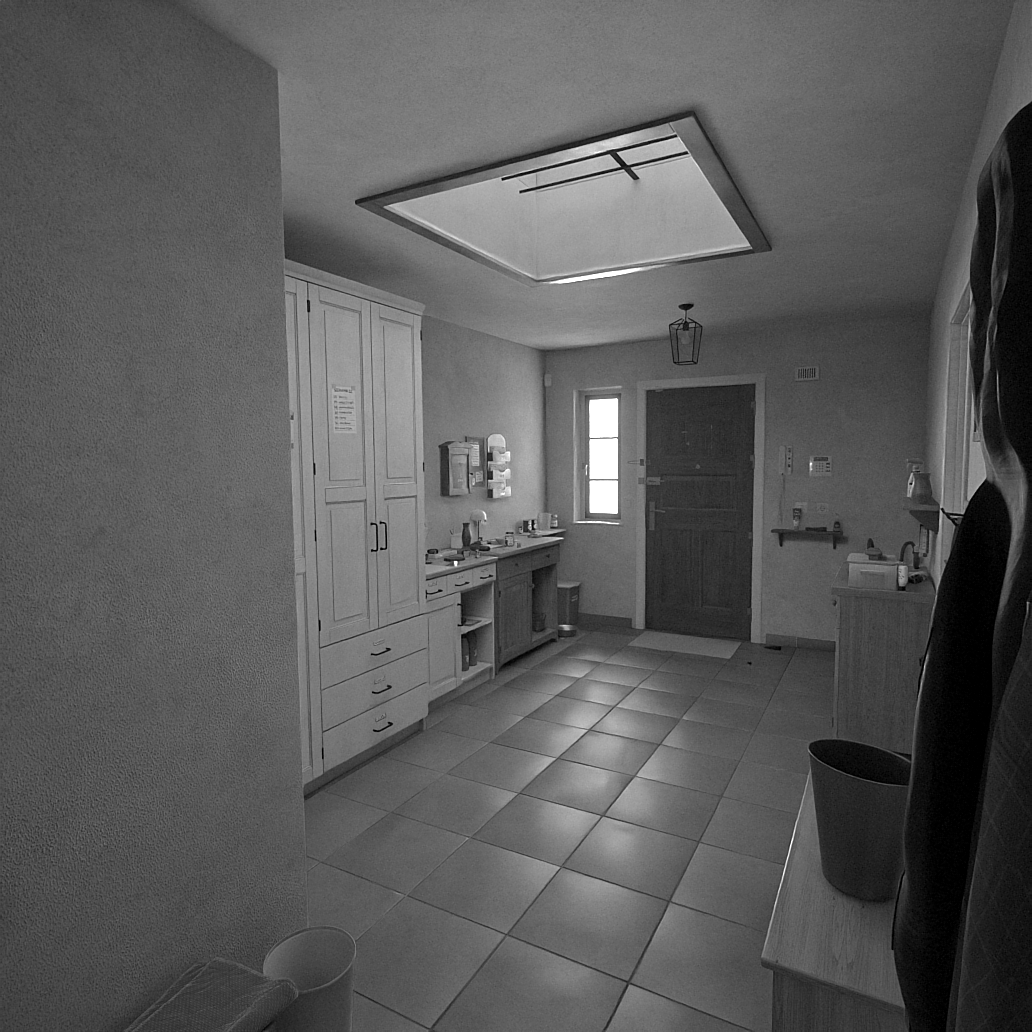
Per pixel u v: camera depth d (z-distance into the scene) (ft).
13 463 3.988
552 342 18.530
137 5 4.547
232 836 5.422
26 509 4.055
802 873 5.393
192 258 4.959
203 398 5.073
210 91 5.045
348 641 10.216
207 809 5.213
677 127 6.485
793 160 7.359
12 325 3.961
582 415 20.181
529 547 15.980
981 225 2.052
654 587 18.962
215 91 5.082
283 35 5.126
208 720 5.196
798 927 4.772
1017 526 1.866
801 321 16.009
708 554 18.155
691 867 7.962
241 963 5.538
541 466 20.079
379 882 7.734
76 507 4.304
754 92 5.986
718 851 8.282
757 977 6.264
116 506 4.527
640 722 12.377
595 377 19.365
